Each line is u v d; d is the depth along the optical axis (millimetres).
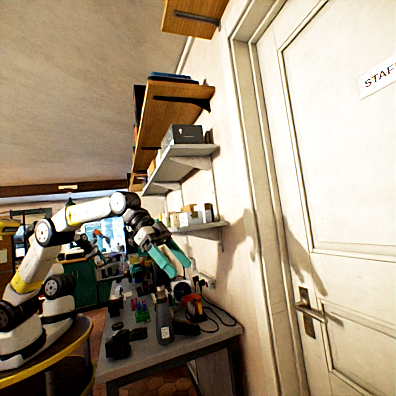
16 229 1110
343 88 561
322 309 680
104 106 1792
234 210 938
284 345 760
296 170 727
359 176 543
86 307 3931
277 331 757
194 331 905
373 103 501
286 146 756
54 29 1083
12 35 1089
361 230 550
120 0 986
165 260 555
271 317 758
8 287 822
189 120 1271
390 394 524
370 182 521
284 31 719
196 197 1381
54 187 4051
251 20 765
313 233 697
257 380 882
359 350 584
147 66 1408
